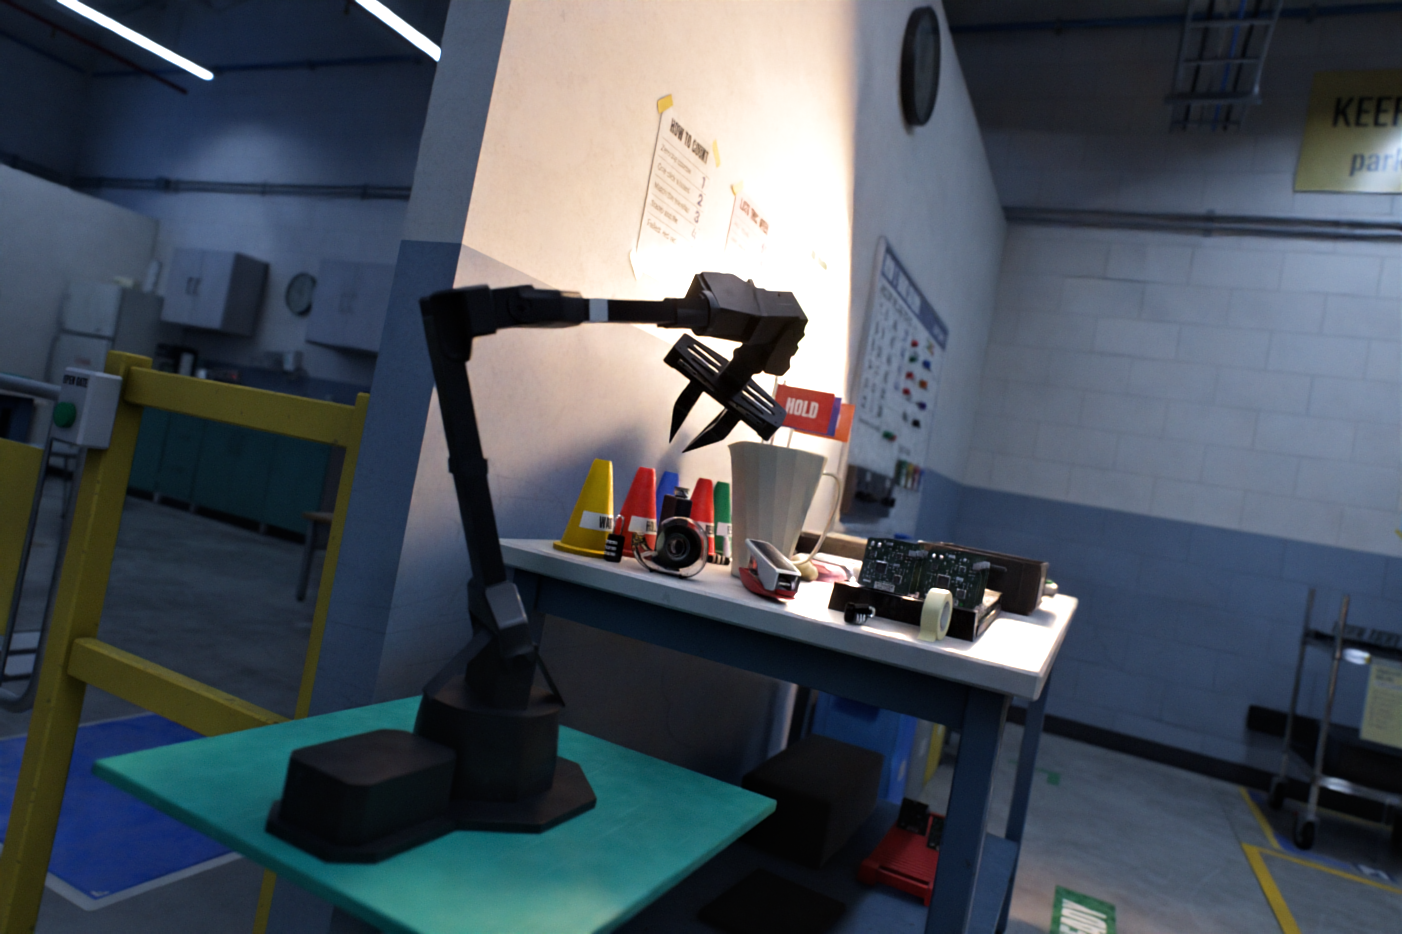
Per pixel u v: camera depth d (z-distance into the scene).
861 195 2.436
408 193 6.824
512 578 1.259
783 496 1.223
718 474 1.853
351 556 1.083
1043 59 4.923
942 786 3.309
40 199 7.214
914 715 0.950
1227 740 4.223
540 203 1.184
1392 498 4.054
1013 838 2.164
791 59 1.861
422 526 1.077
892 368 2.977
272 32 7.711
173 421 6.810
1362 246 4.205
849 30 2.151
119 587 4.002
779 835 1.821
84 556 1.397
